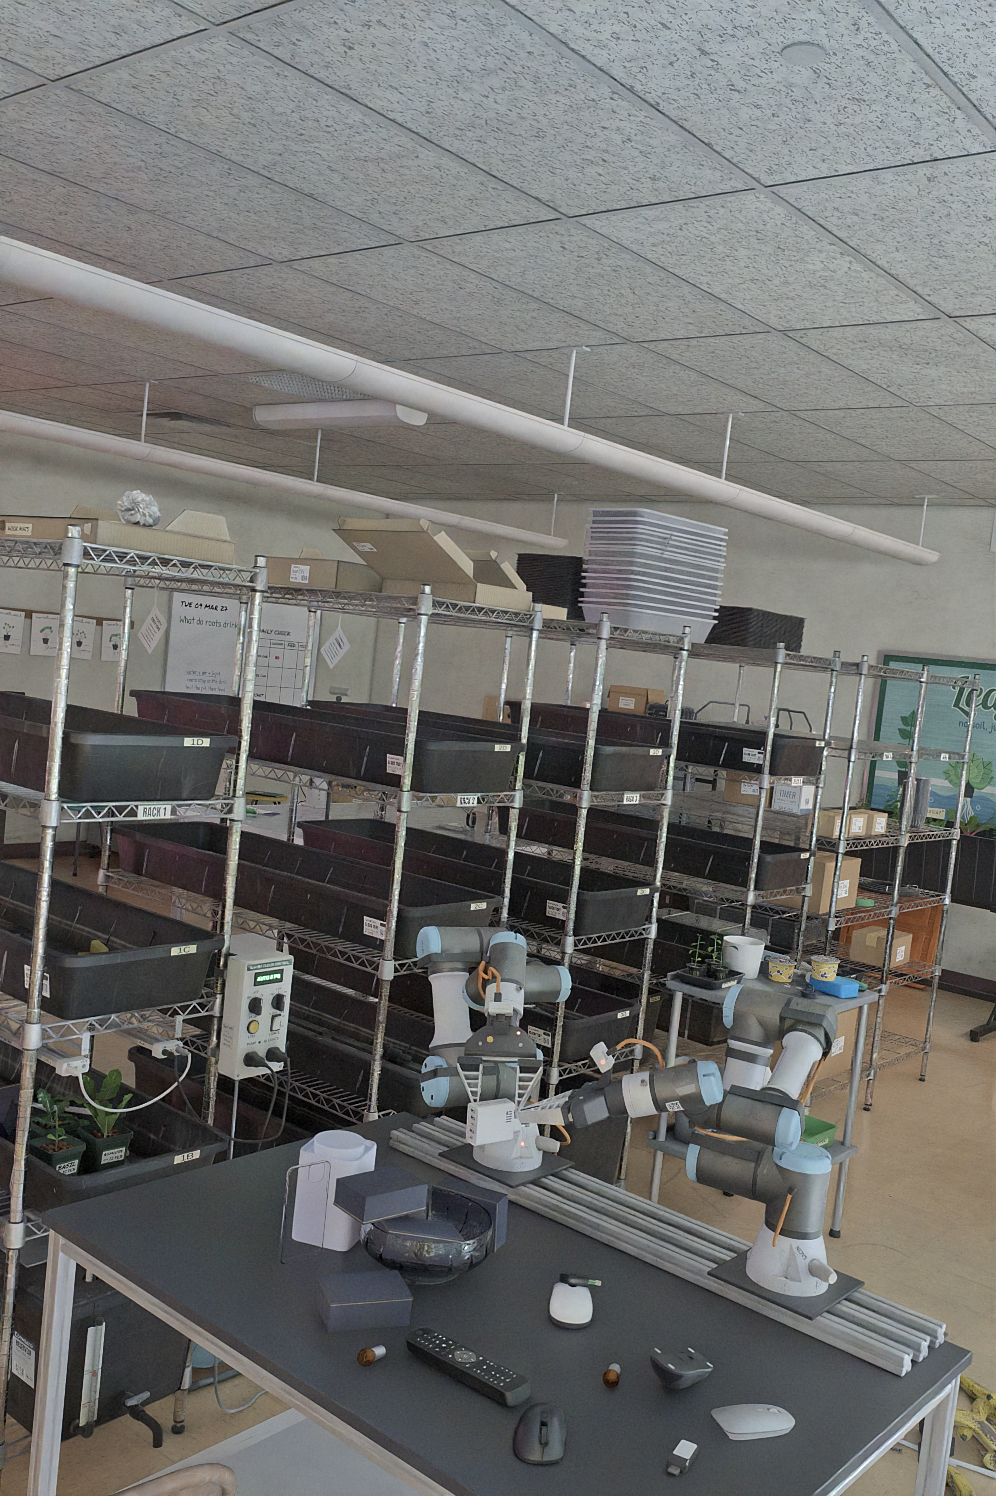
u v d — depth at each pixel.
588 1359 1.848
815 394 5.555
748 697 9.122
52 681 9.101
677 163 3.207
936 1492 1.981
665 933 5.252
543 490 9.672
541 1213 2.311
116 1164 2.714
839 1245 4.195
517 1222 2.270
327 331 5.379
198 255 4.473
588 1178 2.421
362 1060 3.321
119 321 5.617
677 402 6.026
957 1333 3.693
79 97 3.197
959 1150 5.214
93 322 5.692
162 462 7.045
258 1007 2.744
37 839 9.172
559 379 5.811
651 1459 1.629
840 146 3.004
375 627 11.396
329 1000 3.932
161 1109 2.847
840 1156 4.144
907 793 5.482
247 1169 2.368
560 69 2.768
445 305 4.770
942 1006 7.661
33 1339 2.521
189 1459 2.402
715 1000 3.958
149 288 3.596
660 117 2.946
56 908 3.101
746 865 4.638
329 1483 2.179
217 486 9.941
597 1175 3.987
